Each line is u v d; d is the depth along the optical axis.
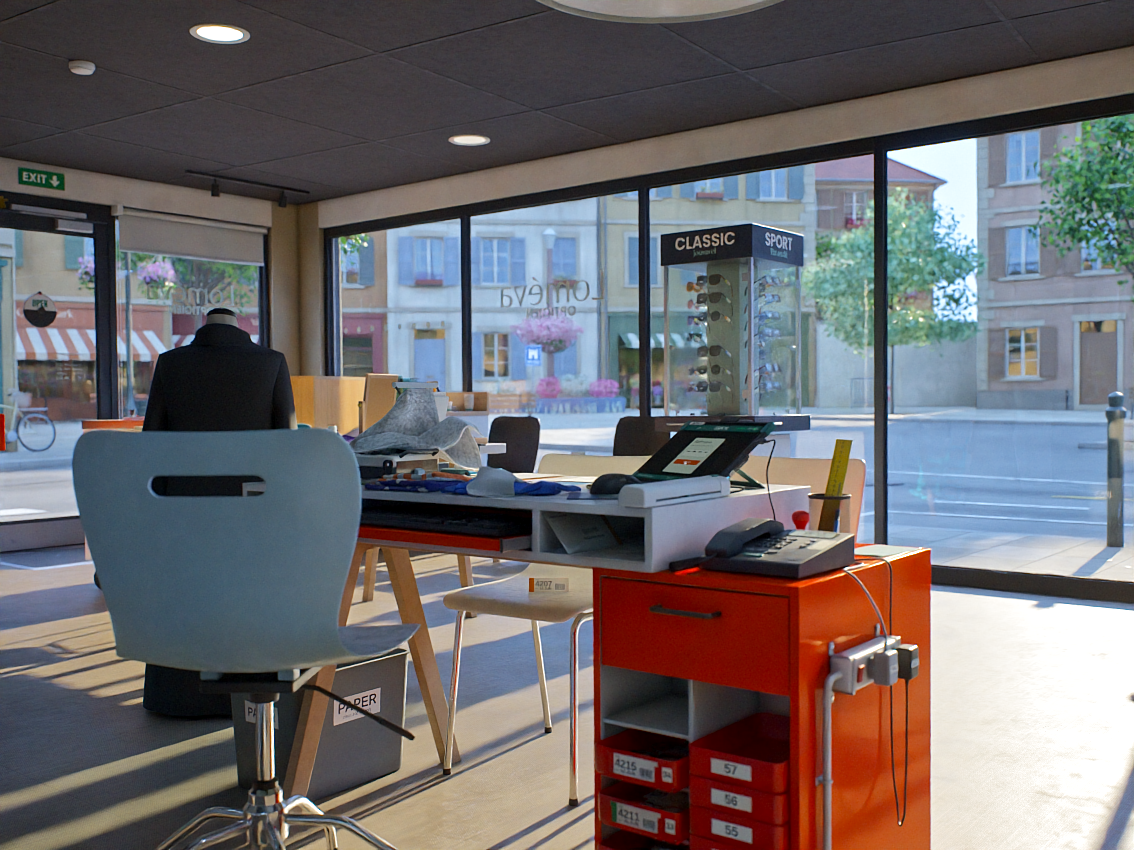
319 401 6.573
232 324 3.435
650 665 1.855
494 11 4.497
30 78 5.356
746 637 1.742
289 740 2.578
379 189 8.146
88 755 2.971
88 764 2.896
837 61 5.193
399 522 2.140
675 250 5.555
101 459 1.612
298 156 7.058
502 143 6.765
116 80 5.401
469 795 2.643
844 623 1.812
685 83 5.529
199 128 6.342
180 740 3.098
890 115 5.710
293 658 1.670
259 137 6.565
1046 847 2.307
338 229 8.541
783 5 4.456
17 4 4.376
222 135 6.510
